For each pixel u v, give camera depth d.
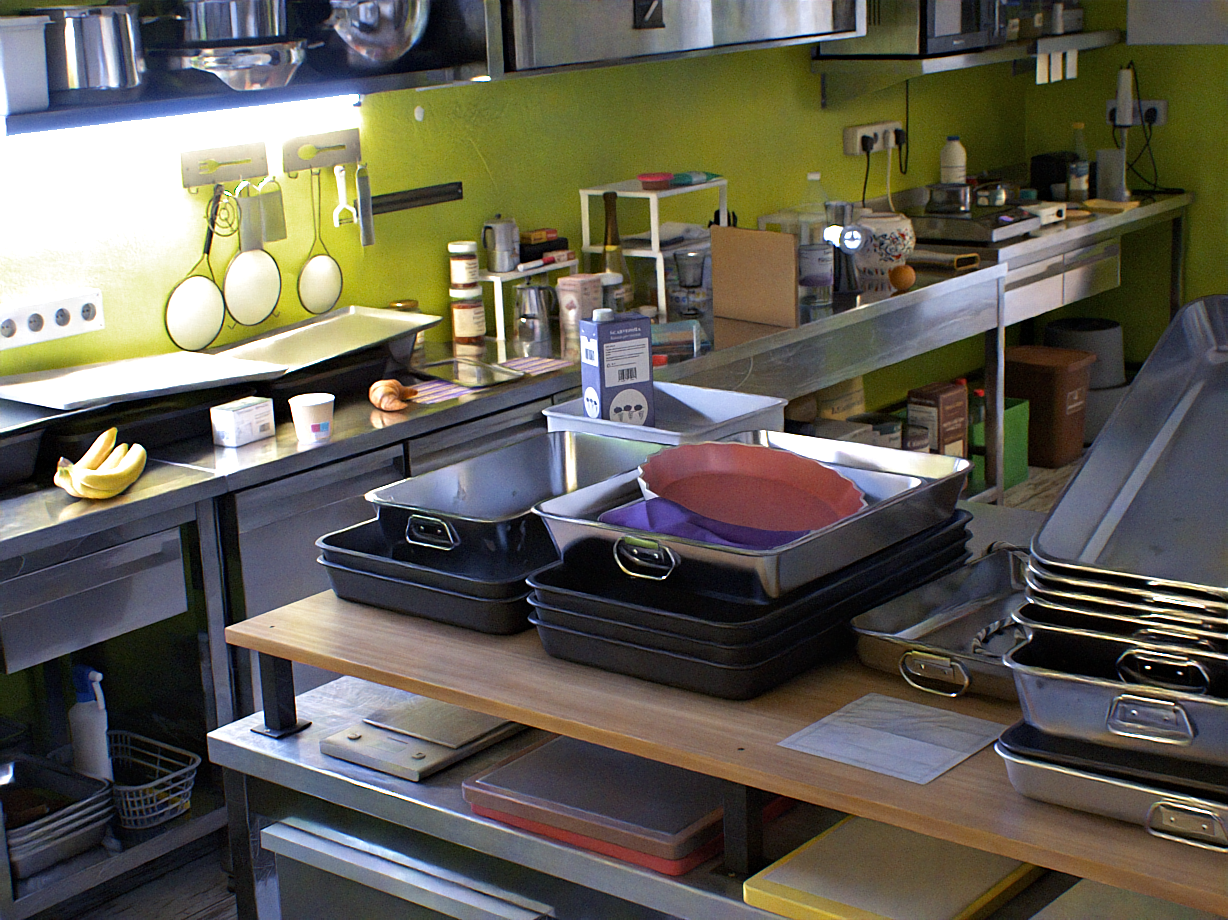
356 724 2.550
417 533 2.578
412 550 2.598
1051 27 7.012
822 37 5.602
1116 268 6.682
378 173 4.900
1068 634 1.881
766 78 6.106
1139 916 1.889
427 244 5.063
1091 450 2.028
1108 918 1.888
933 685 2.223
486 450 4.390
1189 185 7.074
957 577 2.441
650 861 2.114
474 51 4.590
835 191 6.481
